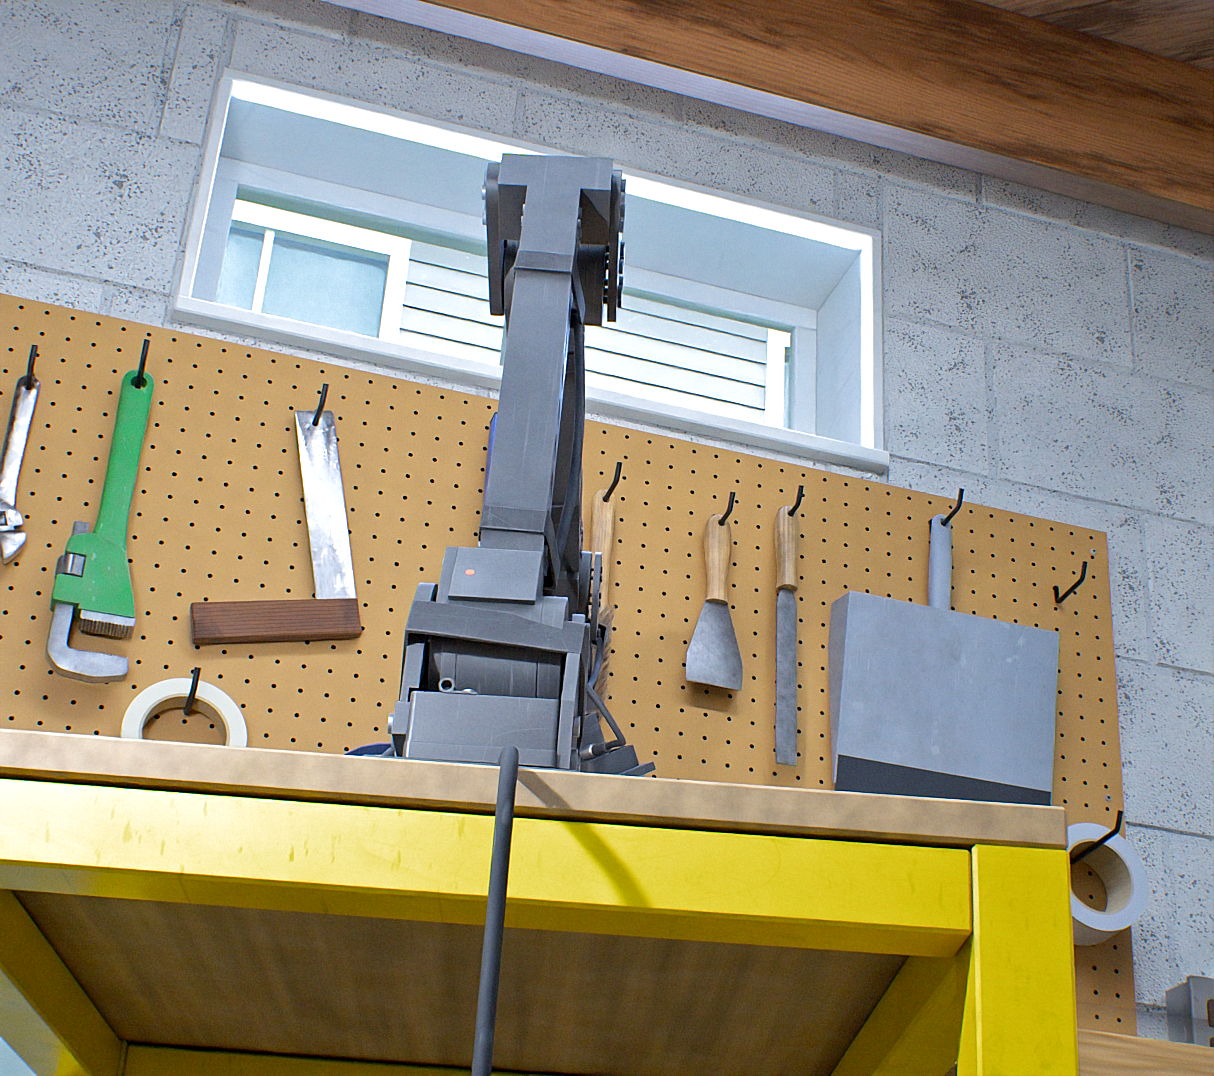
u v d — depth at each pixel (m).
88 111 2.099
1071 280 2.432
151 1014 0.962
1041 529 2.217
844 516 2.141
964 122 2.367
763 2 2.351
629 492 2.069
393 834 0.668
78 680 1.797
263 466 1.951
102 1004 0.950
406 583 1.943
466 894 0.659
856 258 2.396
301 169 2.309
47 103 2.088
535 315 1.104
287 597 1.897
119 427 1.889
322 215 2.386
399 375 2.073
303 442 1.961
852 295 2.384
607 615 1.964
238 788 0.672
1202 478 2.359
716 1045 0.949
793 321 2.480
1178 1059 1.305
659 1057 0.977
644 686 1.974
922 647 2.037
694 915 0.661
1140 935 2.051
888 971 0.820
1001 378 2.329
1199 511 2.334
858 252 2.389
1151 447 2.355
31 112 2.081
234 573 1.891
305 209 2.377
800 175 2.370
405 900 0.664
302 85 2.205
